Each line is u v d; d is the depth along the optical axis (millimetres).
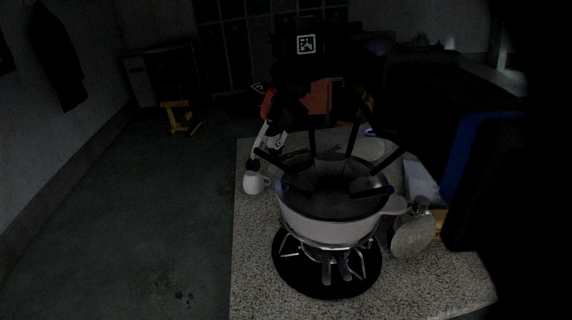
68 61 2241
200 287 1327
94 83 2798
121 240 1687
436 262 491
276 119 516
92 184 2324
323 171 562
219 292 1289
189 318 1192
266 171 851
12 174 1679
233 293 515
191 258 1492
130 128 3331
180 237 1641
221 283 1331
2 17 1617
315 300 477
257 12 2954
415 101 138
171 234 1674
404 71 151
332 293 481
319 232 410
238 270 559
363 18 3328
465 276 449
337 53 336
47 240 1767
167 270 1443
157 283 1379
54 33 2054
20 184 1739
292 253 567
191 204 1896
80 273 1489
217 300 1253
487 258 80
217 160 2358
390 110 174
